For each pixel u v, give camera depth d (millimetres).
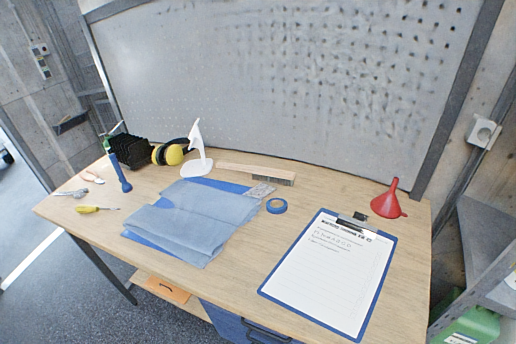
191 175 734
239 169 708
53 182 1638
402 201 685
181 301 1243
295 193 683
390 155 628
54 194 737
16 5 725
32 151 1351
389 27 369
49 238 1847
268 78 575
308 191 691
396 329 437
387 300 475
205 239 550
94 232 594
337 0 359
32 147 1335
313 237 569
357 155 675
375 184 734
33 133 1294
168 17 479
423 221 633
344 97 549
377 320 449
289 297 471
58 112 1323
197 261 511
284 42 477
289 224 601
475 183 599
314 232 579
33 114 1208
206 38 516
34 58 966
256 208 620
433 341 724
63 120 1335
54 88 1202
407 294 485
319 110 607
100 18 499
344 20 390
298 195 677
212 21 470
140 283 1318
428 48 371
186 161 822
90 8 510
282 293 476
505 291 409
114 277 1193
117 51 603
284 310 460
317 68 509
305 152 740
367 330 437
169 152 738
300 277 500
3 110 1023
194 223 593
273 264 524
